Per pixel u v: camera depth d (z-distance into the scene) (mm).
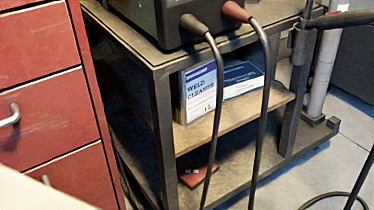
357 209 1032
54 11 509
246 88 883
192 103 785
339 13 626
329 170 1155
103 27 736
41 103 572
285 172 1158
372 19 574
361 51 1227
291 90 896
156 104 636
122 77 991
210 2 603
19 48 508
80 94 603
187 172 982
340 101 1445
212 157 672
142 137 1131
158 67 593
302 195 1081
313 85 1063
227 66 1010
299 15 732
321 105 1094
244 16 590
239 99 882
